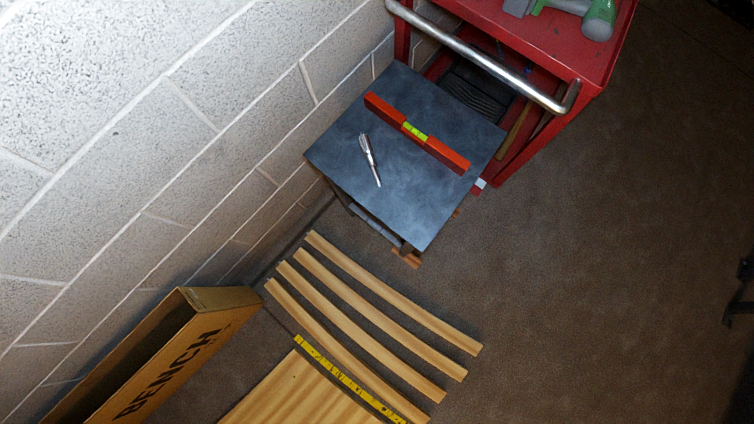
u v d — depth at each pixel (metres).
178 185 0.566
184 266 0.721
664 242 1.078
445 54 1.438
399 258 1.131
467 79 1.368
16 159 0.287
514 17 0.680
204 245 0.751
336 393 0.847
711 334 0.834
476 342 0.922
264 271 1.099
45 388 0.440
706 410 0.666
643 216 1.149
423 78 0.737
